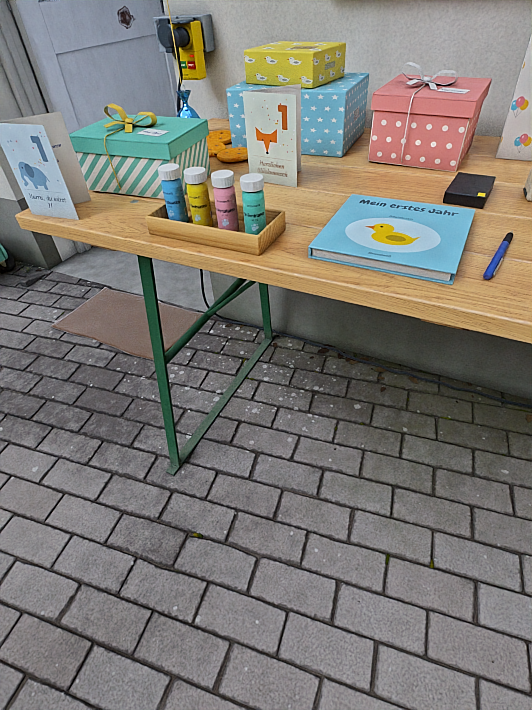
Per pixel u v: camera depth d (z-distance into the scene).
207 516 1.113
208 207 0.634
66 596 0.988
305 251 0.596
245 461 1.232
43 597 0.989
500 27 0.832
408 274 0.532
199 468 1.223
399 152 0.805
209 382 1.480
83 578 1.016
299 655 0.876
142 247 0.656
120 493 1.179
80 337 1.713
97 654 0.899
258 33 1.032
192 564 1.024
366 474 1.176
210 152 0.919
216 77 1.146
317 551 1.029
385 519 1.078
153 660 0.885
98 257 2.207
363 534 1.053
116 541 1.078
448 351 1.364
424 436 1.258
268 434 1.298
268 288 1.545
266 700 0.825
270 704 0.820
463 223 0.592
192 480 1.195
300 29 0.987
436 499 1.110
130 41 2.115
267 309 1.496
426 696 0.815
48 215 0.742
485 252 0.565
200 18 1.033
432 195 0.711
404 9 0.880
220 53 1.102
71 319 1.797
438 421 1.298
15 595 0.996
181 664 0.876
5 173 1.821
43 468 1.255
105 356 1.616
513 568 0.975
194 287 1.938
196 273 2.029
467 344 1.316
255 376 1.488
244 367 1.516
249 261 0.585
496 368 1.323
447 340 1.339
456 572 0.976
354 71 0.991
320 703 0.816
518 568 0.974
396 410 1.337
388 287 0.518
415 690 0.823
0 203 1.968
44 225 0.735
